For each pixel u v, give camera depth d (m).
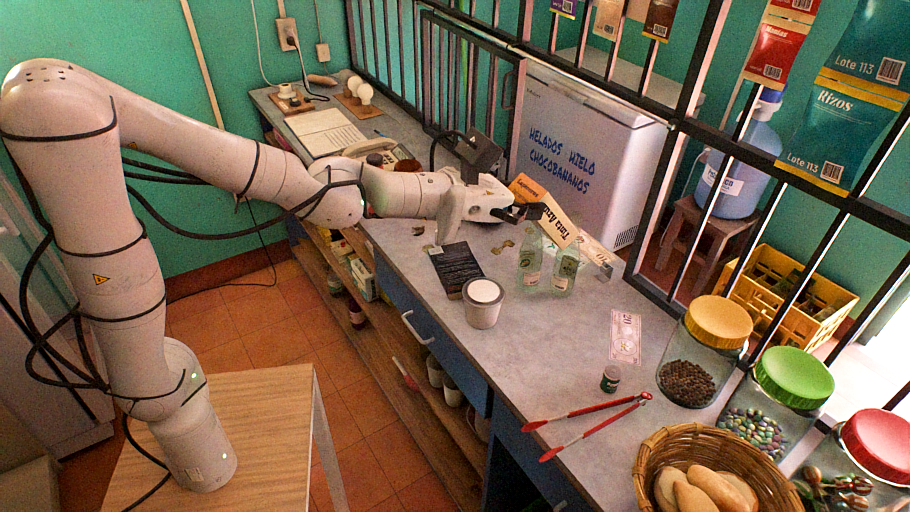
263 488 0.951
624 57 2.854
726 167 0.993
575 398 1.057
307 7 2.102
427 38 1.694
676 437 0.930
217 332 2.364
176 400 0.759
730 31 2.336
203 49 1.981
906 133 1.934
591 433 0.982
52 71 0.495
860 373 2.269
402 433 2.002
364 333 2.261
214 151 0.604
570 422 1.015
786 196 2.379
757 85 0.892
